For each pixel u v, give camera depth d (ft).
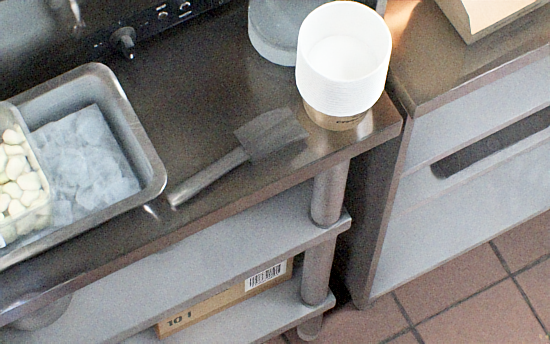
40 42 4.940
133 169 5.121
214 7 5.290
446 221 7.597
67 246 5.012
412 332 7.940
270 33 5.232
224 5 5.417
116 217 5.060
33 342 6.020
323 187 5.882
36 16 4.781
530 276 8.076
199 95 5.261
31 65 5.044
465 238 7.561
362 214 6.542
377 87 4.943
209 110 5.238
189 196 5.055
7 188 4.892
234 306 7.276
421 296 8.013
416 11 5.351
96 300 6.103
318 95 4.926
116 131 5.149
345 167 5.725
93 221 4.823
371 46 5.026
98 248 5.012
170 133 5.197
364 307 7.451
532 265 8.116
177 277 6.154
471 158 6.416
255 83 5.287
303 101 5.179
